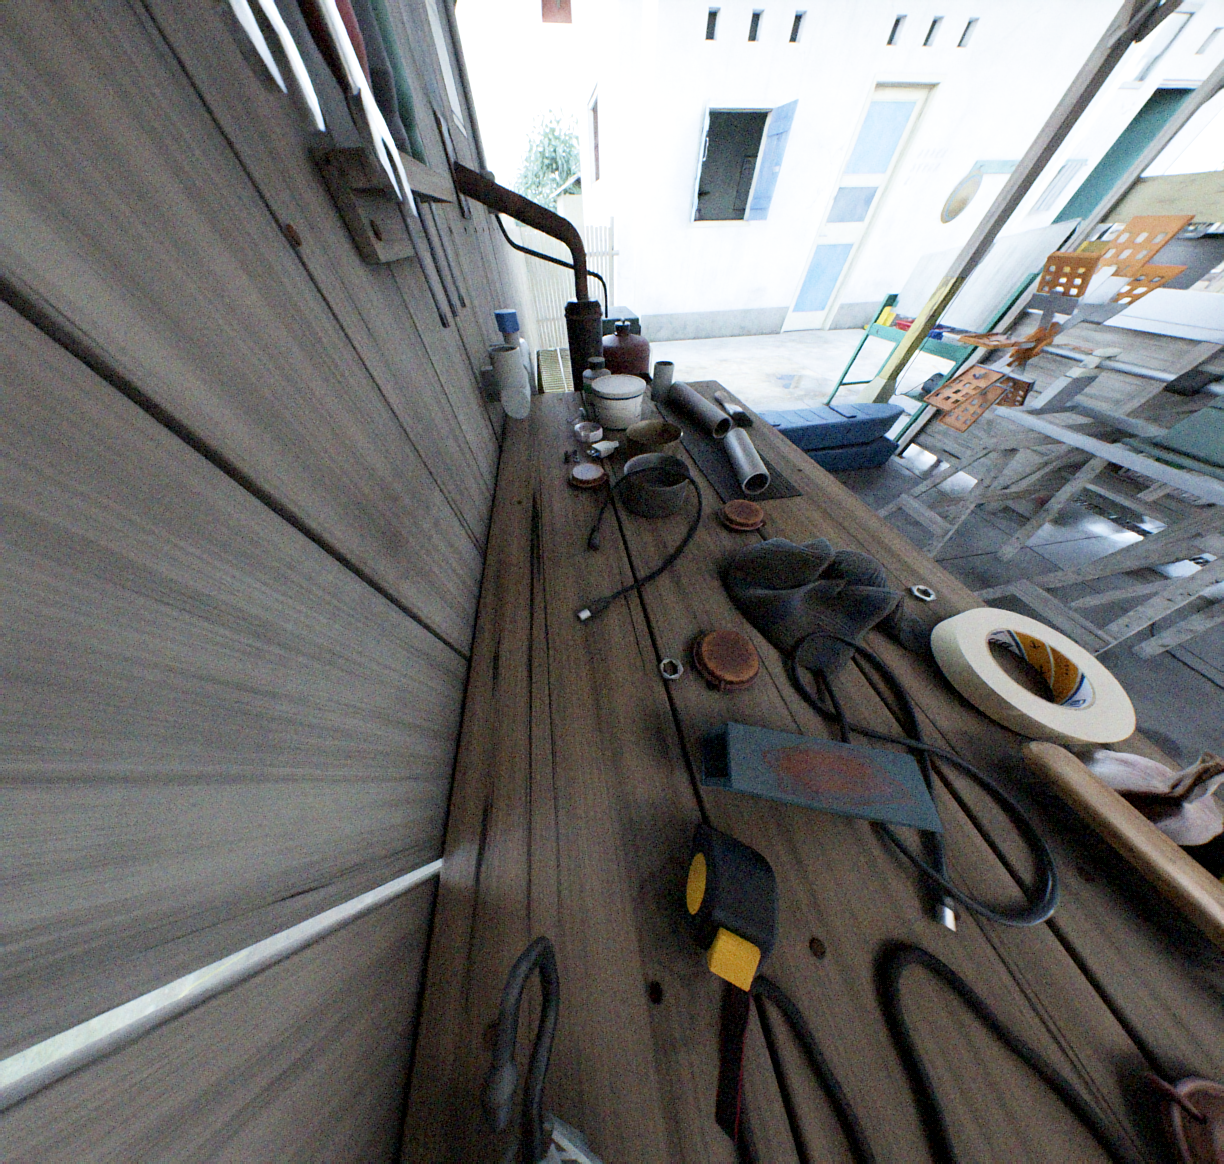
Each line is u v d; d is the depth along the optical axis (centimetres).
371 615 17.6
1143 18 105.6
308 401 15.5
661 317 415.2
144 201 10.1
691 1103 14.3
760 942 13.8
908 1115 14.0
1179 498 130.3
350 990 13.0
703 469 50.1
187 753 9.1
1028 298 144.9
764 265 389.2
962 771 22.5
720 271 386.9
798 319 453.5
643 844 20.3
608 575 36.0
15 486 7.0
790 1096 14.4
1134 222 93.3
